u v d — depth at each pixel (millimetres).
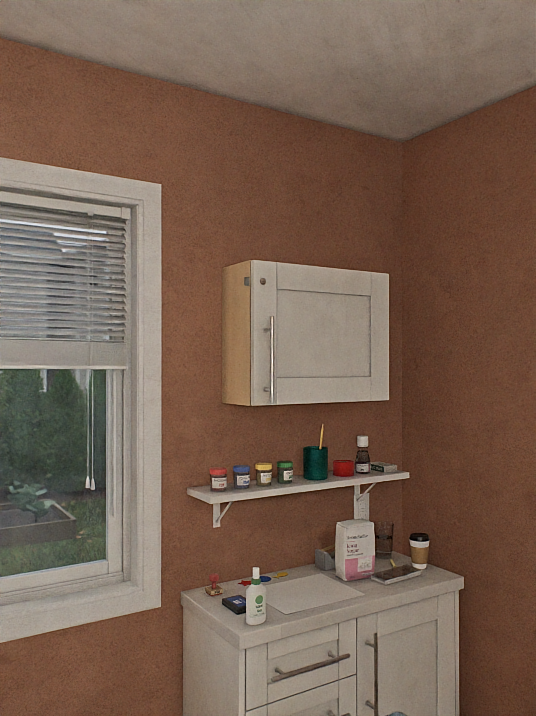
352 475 2067
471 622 2068
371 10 1473
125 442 1824
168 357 1841
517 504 1918
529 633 1885
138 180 1777
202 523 1900
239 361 1843
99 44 1629
